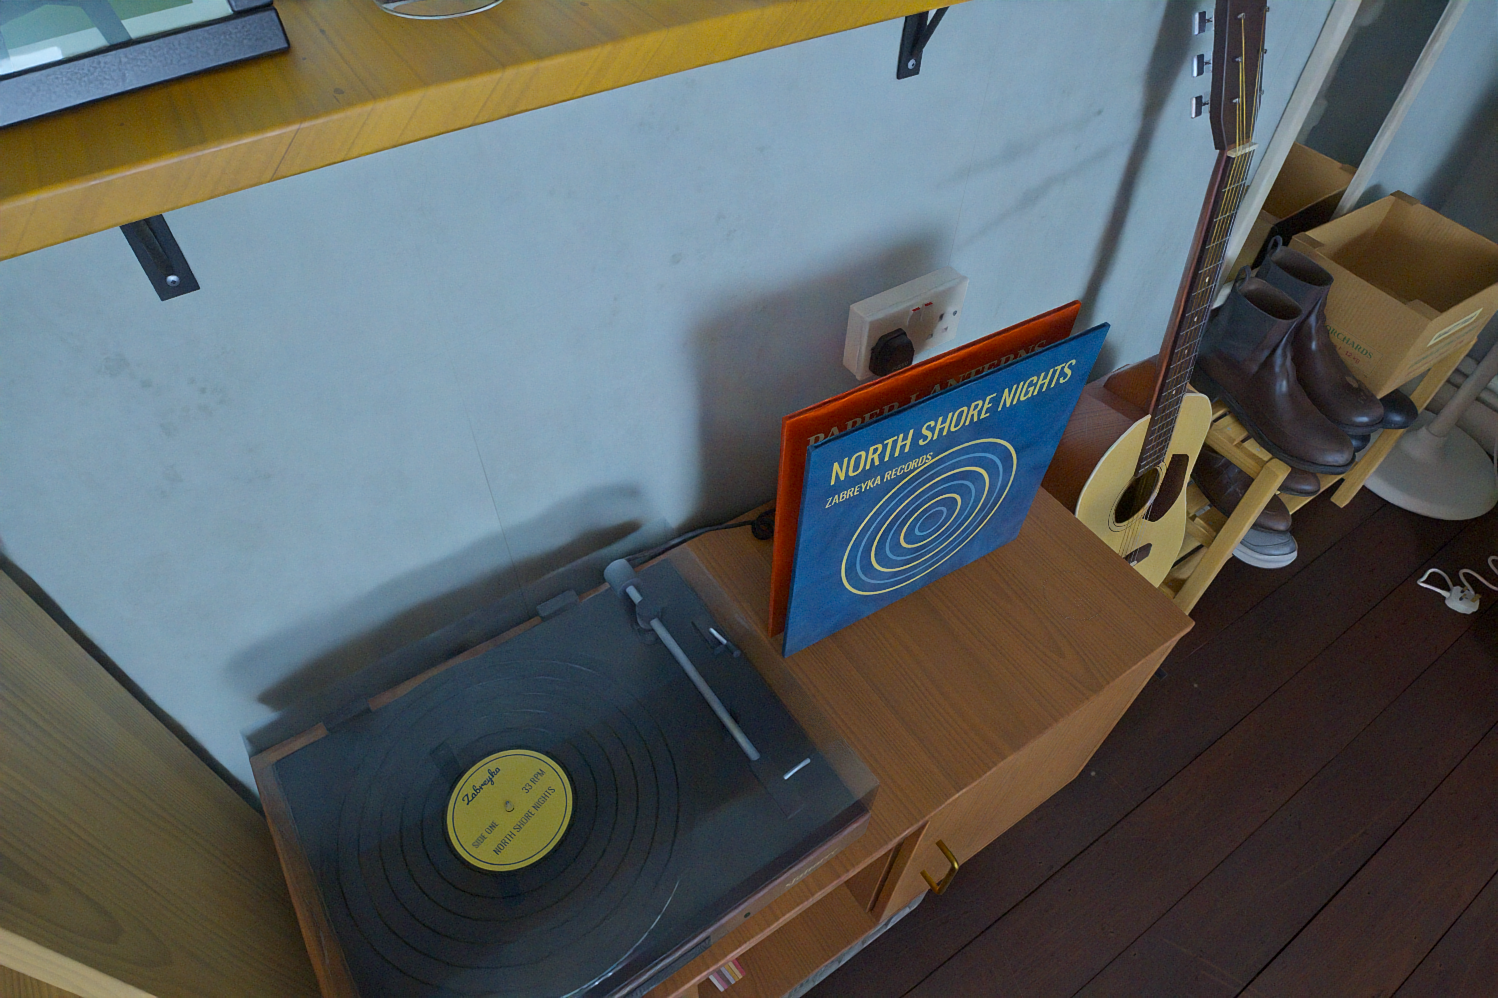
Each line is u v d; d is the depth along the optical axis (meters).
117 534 0.624
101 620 0.663
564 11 0.413
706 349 0.853
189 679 0.753
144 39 0.341
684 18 0.409
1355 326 1.385
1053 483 1.181
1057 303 1.185
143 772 0.637
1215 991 1.246
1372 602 1.708
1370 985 1.249
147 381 0.566
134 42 0.340
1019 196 0.977
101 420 0.565
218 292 0.556
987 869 1.362
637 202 0.696
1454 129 1.626
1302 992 1.244
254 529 0.691
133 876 0.540
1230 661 1.616
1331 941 1.291
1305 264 1.367
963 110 0.835
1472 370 1.956
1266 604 1.702
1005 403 0.755
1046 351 0.731
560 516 0.893
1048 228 1.052
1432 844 1.389
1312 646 1.639
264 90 0.354
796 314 0.895
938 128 0.832
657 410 0.871
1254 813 1.424
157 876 0.574
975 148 0.882
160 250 0.500
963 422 0.740
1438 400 2.041
